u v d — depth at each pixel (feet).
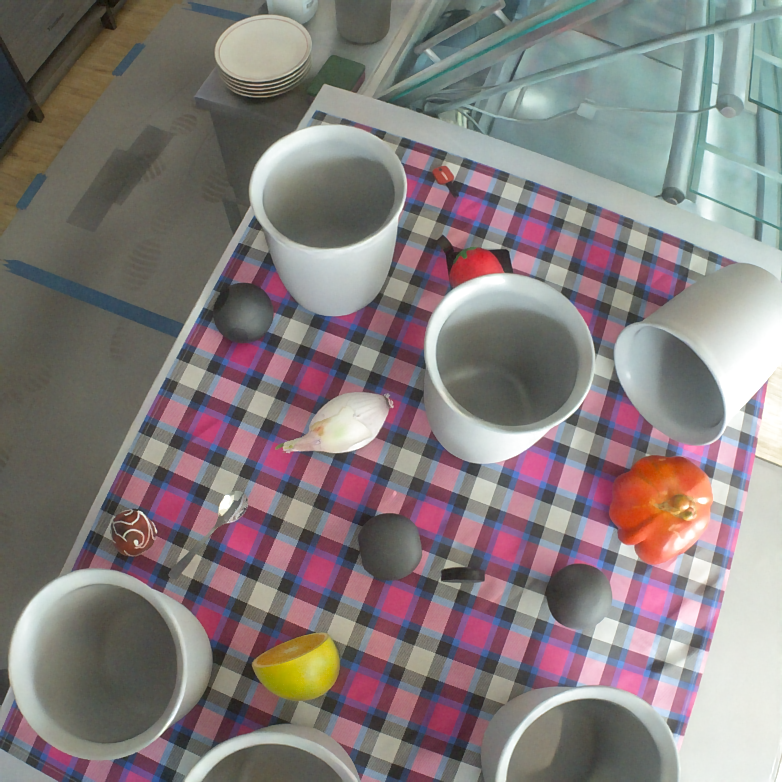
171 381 2.556
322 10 3.845
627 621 2.306
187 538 2.354
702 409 2.504
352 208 2.662
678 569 2.375
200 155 7.004
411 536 2.205
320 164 2.432
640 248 2.847
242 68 3.469
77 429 5.913
